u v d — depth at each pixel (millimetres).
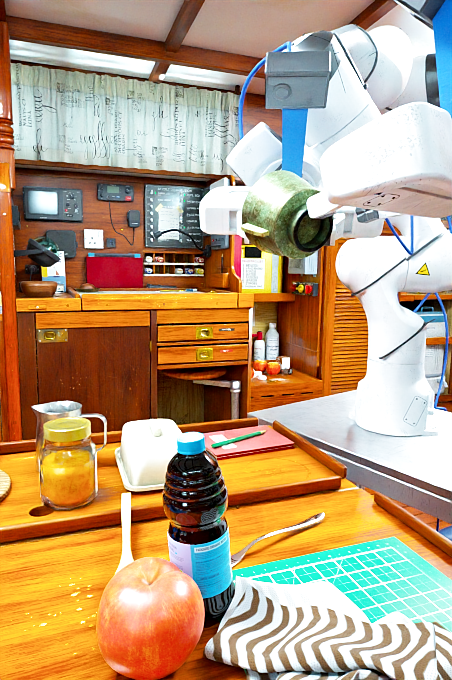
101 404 1924
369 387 1025
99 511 598
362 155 328
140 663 353
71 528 584
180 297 1960
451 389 3029
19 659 400
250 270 2810
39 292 1893
